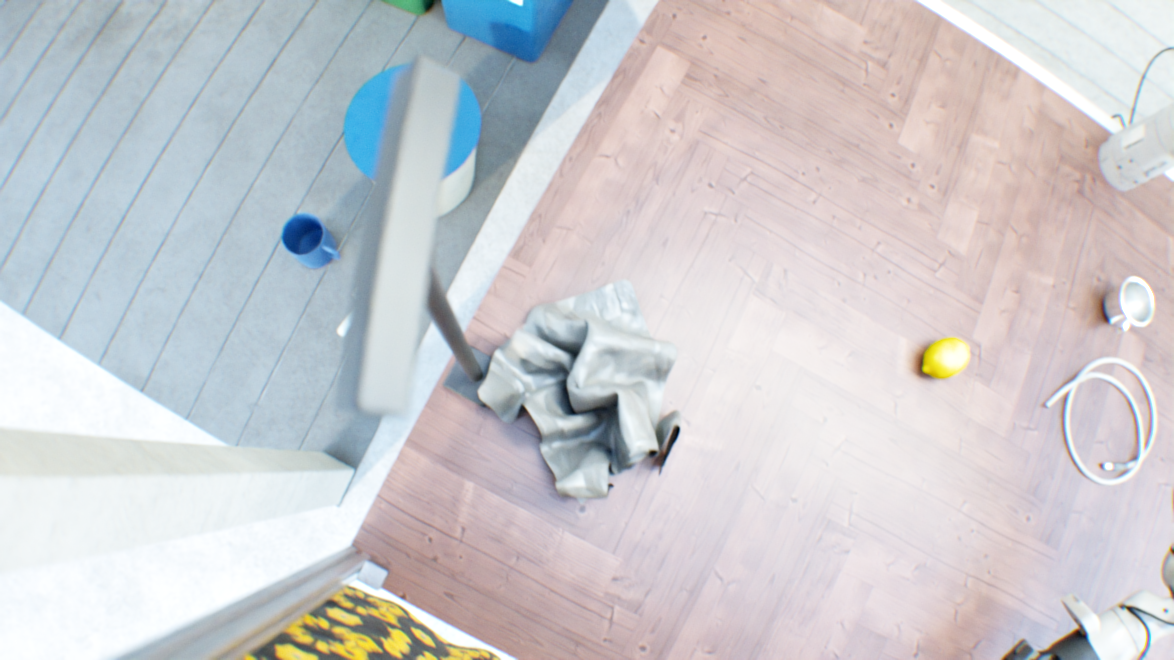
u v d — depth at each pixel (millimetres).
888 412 951
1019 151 1048
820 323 964
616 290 934
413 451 887
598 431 909
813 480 926
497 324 924
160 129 1669
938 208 1013
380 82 1446
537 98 1769
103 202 1623
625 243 958
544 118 1767
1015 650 807
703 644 877
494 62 1776
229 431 1563
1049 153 1054
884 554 917
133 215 1625
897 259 992
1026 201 1033
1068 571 936
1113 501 962
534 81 1776
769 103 1015
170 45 1710
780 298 964
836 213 994
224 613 450
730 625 884
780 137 1007
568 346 896
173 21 1723
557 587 874
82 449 594
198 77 1702
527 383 912
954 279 995
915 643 899
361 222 1675
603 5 1834
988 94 1061
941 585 916
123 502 612
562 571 878
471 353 709
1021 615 919
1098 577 939
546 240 949
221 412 1568
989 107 1056
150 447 754
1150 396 992
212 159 1674
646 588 884
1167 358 1014
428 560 866
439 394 902
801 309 965
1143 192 1065
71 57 1680
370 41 1758
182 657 356
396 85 346
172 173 1653
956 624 909
